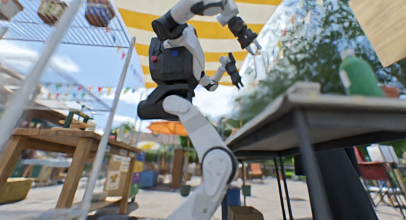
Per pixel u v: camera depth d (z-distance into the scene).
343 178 1.281
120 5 2.362
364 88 0.493
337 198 1.215
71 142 1.651
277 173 1.481
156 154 16.907
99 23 0.680
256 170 7.582
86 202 0.518
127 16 2.518
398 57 1.125
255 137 0.709
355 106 0.441
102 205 1.775
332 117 0.442
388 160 3.168
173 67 0.863
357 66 0.524
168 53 0.894
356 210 1.164
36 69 0.329
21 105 0.301
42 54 0.344
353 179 1.278
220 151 0.640
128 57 0.775
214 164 0.616
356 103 0.428
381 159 3.207
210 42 2.842
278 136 0.848
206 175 0.605
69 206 1.177
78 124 1.494
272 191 4.653
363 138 0.752
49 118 8.097
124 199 2.257
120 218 0.674
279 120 0.520
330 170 1.325
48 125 7.252
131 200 3.115
